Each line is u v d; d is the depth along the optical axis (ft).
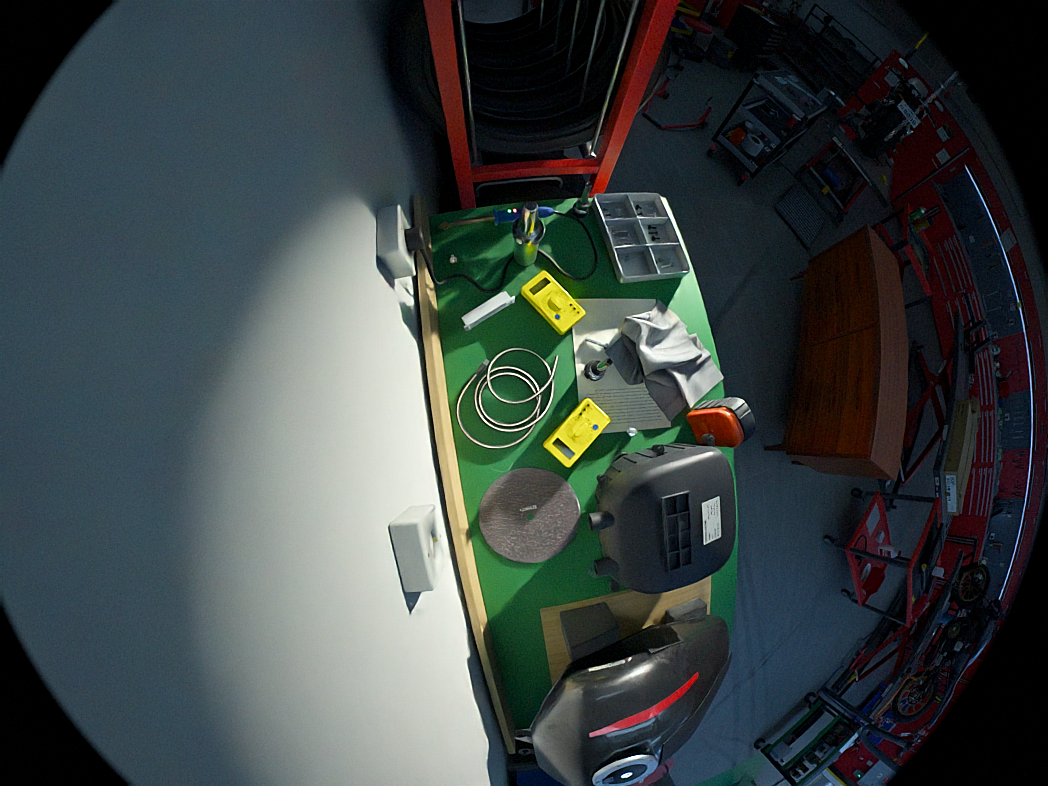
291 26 0.403
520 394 2.198
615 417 2.177
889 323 2.686
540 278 2.209
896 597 4.111
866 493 4.338
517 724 1.841
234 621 0.293
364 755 0.375
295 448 0.604
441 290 2.287
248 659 0.278
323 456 0.715
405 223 1.443
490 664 1.686
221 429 0.395
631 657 1.347
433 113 1.739
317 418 0.719
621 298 2.287
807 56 6.340
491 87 2.298
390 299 1.482
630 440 2.162
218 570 0.307
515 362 2.224
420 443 1.665
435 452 1.979
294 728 0.269
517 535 2.073
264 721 0.224
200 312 0.363
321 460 0.702
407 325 1.757
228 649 0.252
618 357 2.216
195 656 0.190
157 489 0.243
